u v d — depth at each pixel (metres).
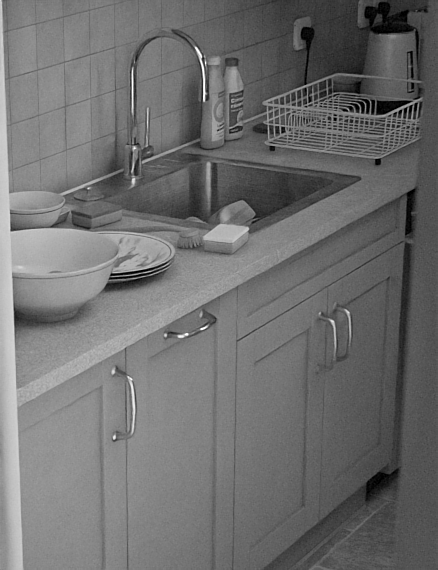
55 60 3.364
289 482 3.409
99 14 3.464
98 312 2.740
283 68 4.208
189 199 3.706
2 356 2.196
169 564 3.034
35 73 3.316
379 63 4.102
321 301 3.343
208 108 3.788
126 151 3.553
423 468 0.985
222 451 3.105
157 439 2.901
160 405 2.885
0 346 2.188
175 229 3.075
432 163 0.918
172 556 3.038
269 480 3.325
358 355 3.579
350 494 3.680
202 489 3.085
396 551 1.016
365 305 3.556
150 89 3.693
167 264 2.881
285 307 3.208
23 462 2.556
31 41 3.283
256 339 3.131
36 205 3.244
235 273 2.919
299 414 3.383
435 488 0.984
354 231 3.429
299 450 3.419
